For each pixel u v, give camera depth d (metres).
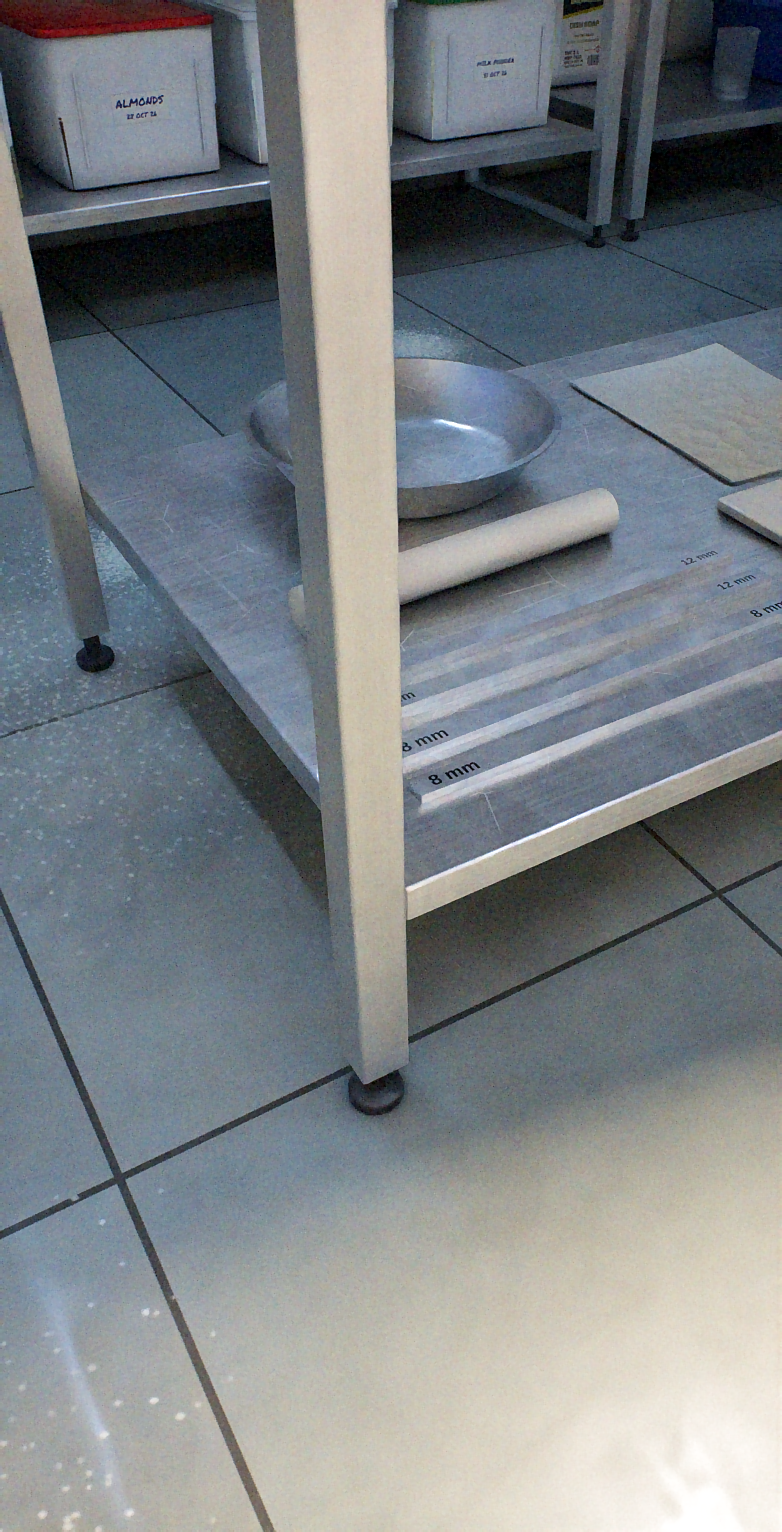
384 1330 0.742
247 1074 0.891
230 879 1.051
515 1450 0.688
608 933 0.999
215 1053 0.906
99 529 1.552
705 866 1.061
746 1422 0.699
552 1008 0.938
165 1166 0.831
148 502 1.136
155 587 1.040
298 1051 0.907
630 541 1.072
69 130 1.956
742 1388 0.714
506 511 1.118
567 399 1.323
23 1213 0.804
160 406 1.862
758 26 2.727
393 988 0.779
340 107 0.440
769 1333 0.739
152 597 1.420
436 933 1.000
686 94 2.647
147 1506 0.666
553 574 1.028
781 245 2.504
